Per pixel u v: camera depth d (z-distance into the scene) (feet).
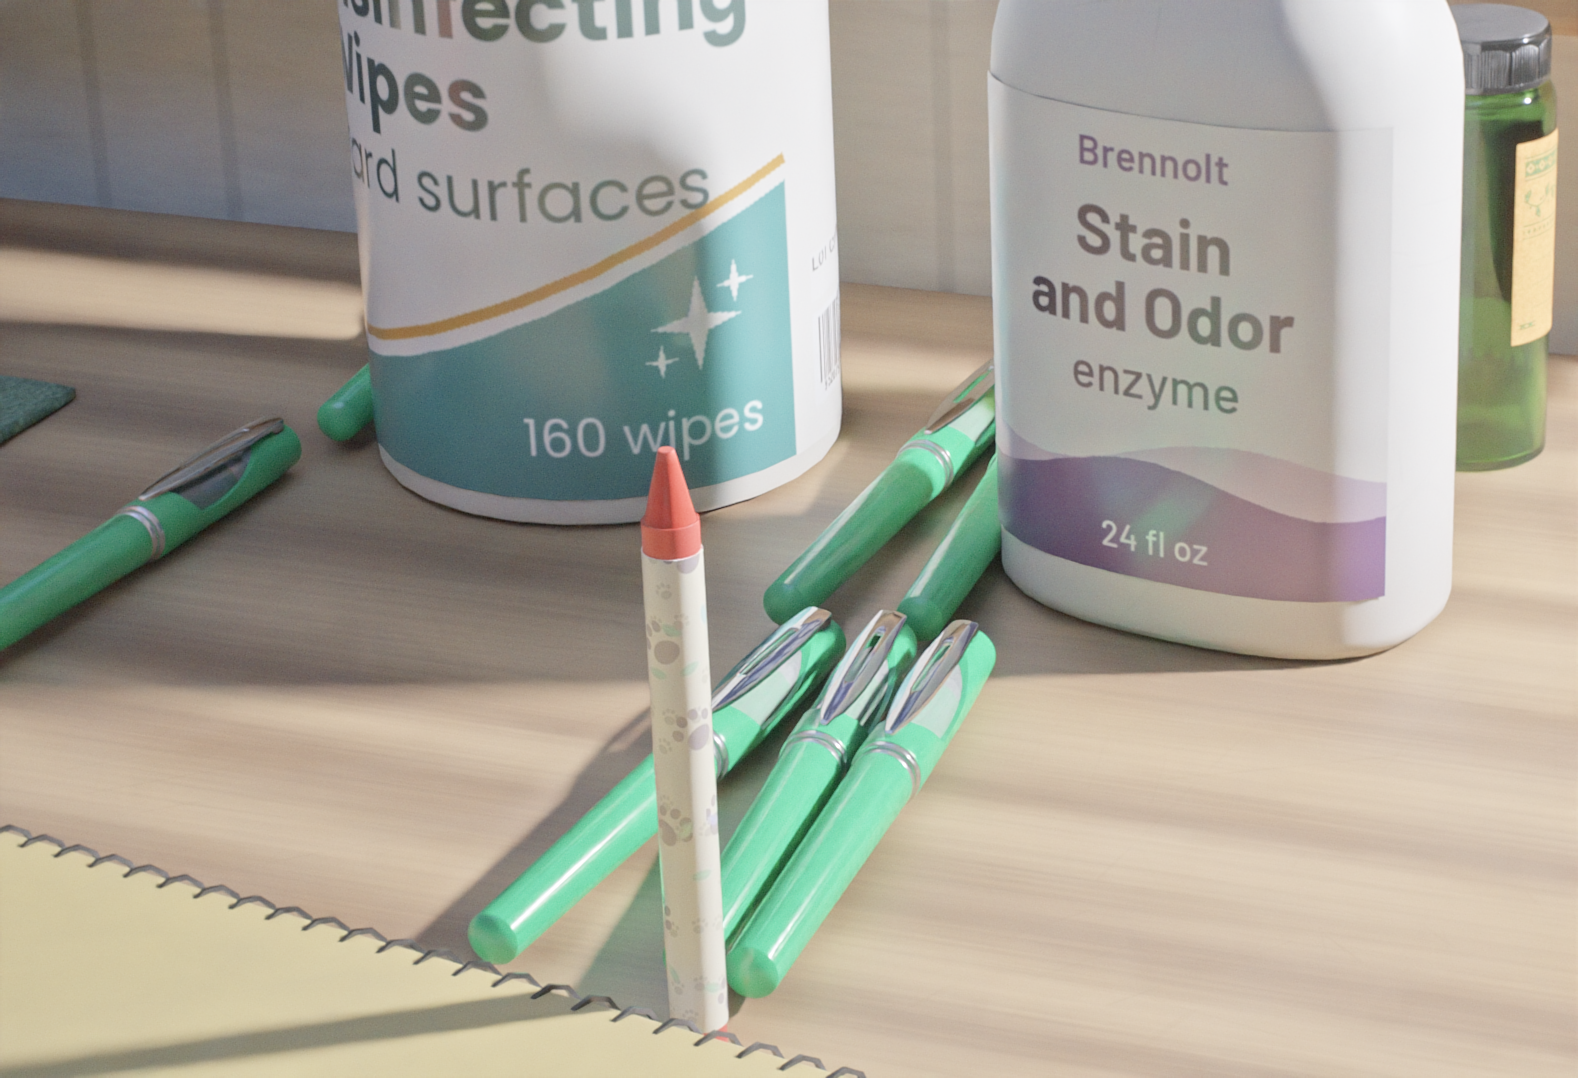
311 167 3.659
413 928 2.417
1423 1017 2.274
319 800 2.577
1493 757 2.564
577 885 2.399
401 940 2.320
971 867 2.459
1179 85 2.572
